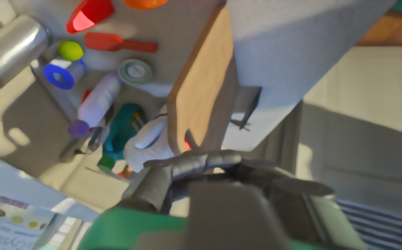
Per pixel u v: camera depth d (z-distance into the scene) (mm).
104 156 593
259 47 339
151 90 546
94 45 463
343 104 692
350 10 257
